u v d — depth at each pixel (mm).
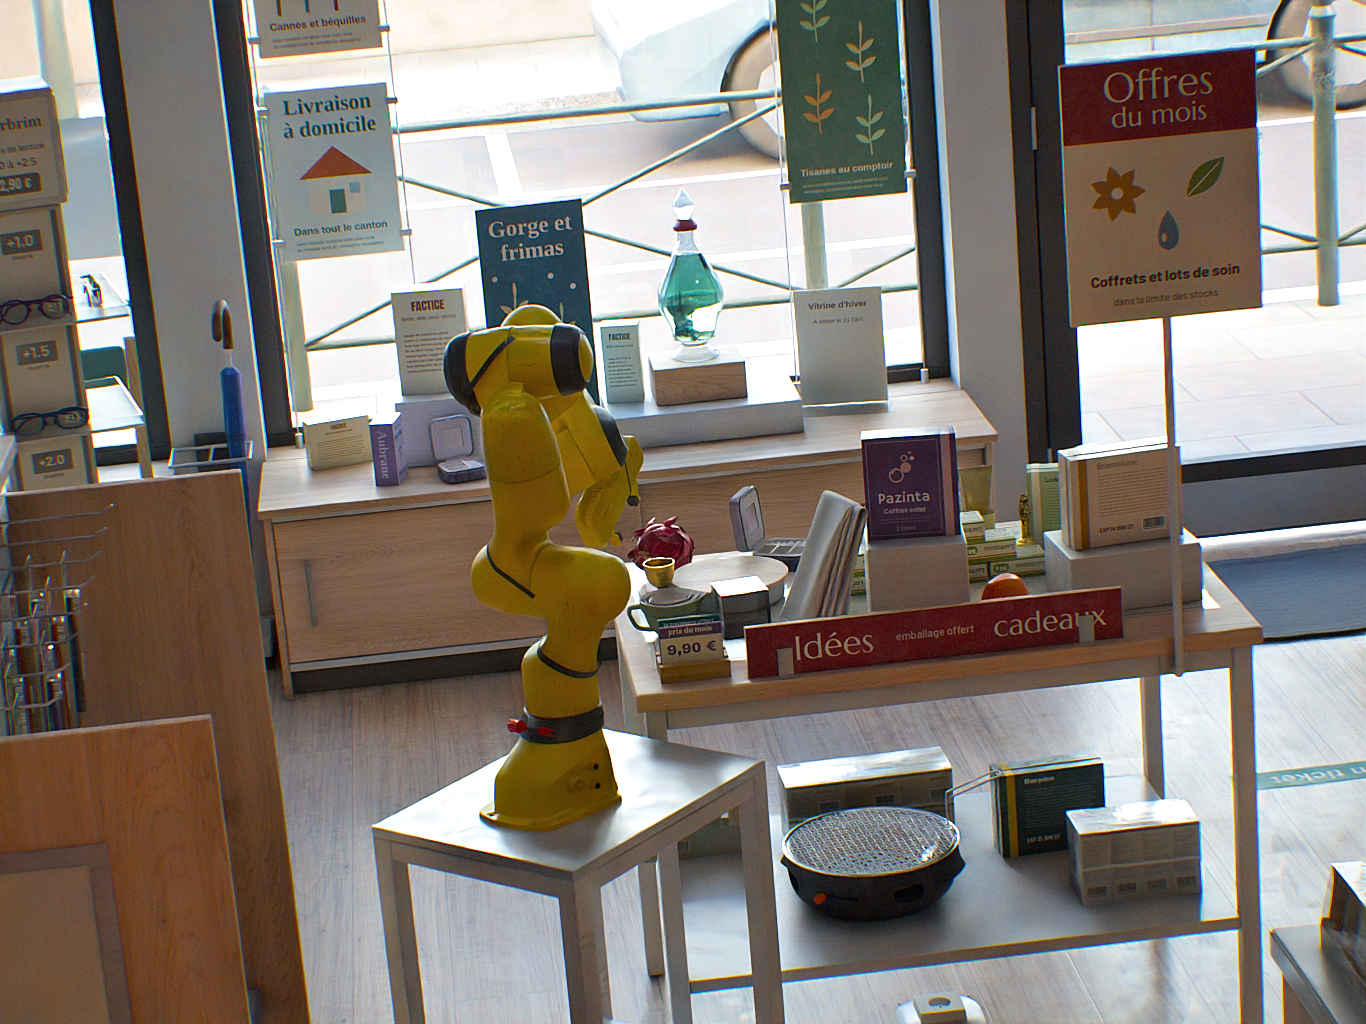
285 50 7474
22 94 5345
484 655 7462
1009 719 6906
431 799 4774
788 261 7742
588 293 7393
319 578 7329
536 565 4614
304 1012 4650
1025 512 5415
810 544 5139
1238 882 5162
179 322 7531
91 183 7570
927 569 5042
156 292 7506
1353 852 6072
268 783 4545
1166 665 5031
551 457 4535
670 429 7478
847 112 7651
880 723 6946
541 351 4530
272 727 4523
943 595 5055
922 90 7689
